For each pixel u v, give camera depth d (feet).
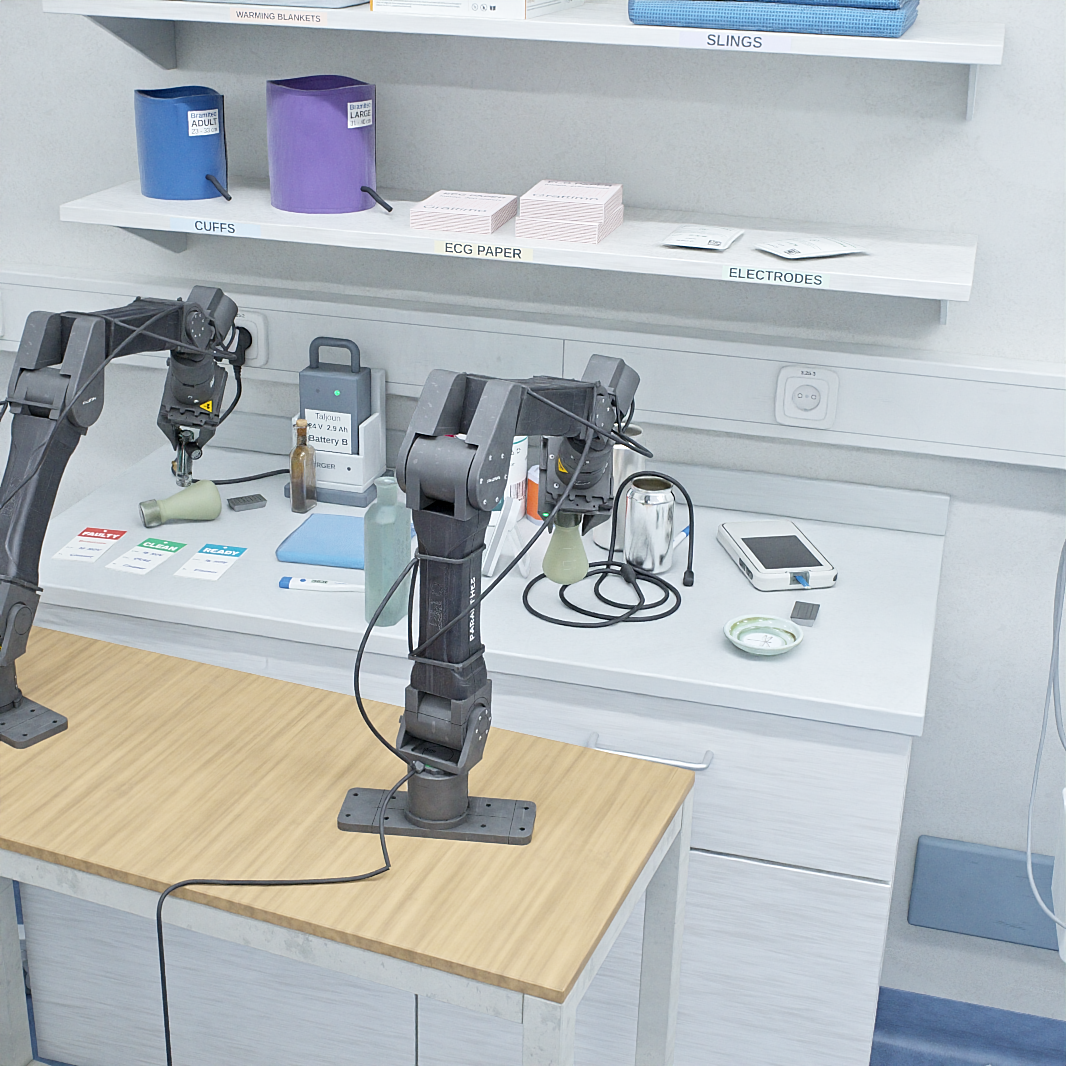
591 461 5.962
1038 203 7.045
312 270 8.082
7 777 5.723
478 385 5.183
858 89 7.074
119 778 5.736
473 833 5.412
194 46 7.822
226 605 6.742
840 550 7.456
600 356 6.013
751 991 6.727
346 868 5.262
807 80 7.118
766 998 6.720
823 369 7.342
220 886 5.153
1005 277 7.196
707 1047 6.892
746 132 7.269
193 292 7.119
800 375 7.358
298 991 7.396
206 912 5.160
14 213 8.418
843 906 6.460
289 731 6.074
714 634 6.607
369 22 6.545
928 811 8.255
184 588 6.886
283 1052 7.557
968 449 7.315
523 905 5.101
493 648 6.438
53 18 7.965
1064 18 6.752
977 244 7.177
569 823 5.543
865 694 6.161
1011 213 7.090
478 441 5.013
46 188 8.315
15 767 5.786
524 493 7.661
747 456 7.824
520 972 4.793
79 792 5.644
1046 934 8.240
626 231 7.021
